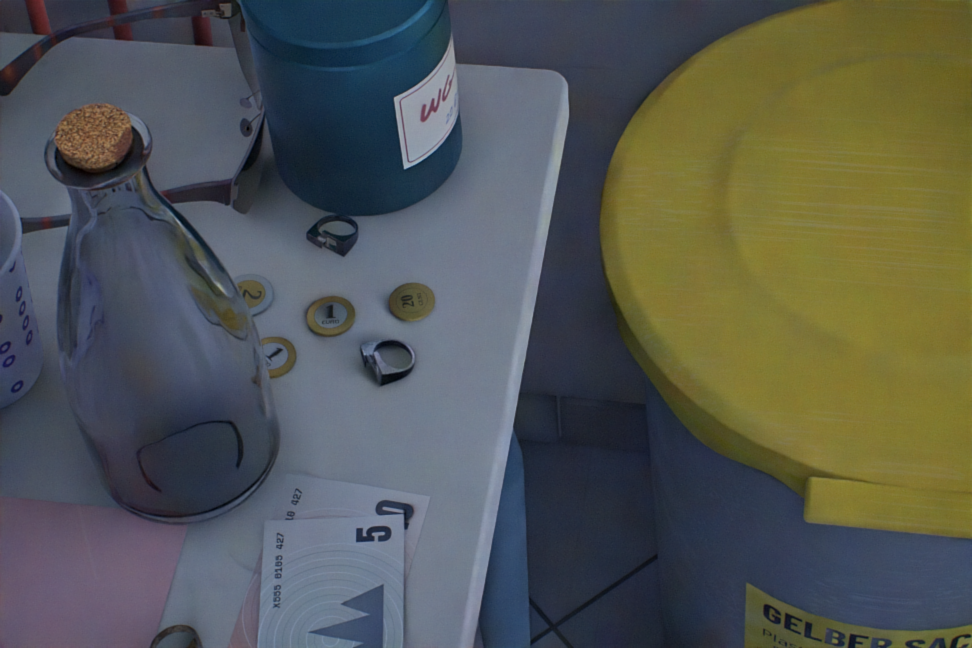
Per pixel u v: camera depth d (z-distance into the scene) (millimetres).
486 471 901
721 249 1135
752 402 1076
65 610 870
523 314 955
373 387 933
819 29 1241
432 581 869
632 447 1795
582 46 1417
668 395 1143
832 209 1141
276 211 1003
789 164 1164
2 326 895
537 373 1742
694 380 1091
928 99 1188
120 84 1064
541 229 988
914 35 1231
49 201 1017
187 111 1049
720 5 1365
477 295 963
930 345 1080
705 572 1291
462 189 1004
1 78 1050
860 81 1201
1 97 1064
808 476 1067
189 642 858
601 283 1628
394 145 960
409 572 872
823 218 1138
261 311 963
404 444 913
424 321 955
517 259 975
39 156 1036
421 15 912
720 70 1226
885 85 1198
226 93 1055
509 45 1428
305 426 922
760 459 1079
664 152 1187
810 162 1164
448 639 851
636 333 1118
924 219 1131
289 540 883
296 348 950
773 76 1216
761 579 1232
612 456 1798
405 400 928
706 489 1204
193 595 872
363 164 965
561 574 1728
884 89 1196
